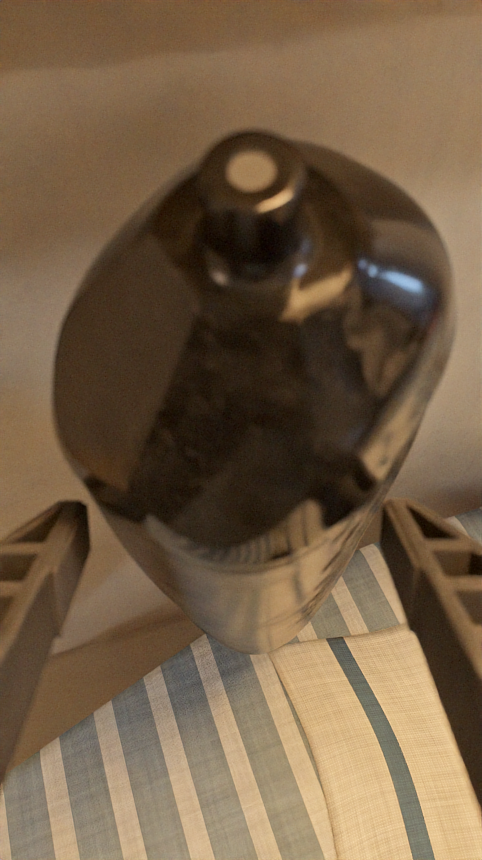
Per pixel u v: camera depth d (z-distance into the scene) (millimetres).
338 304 84
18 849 332
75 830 337
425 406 111
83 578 425
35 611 101
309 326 83
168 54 214
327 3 220
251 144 77
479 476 517
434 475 490
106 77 213
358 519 129
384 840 337
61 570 112
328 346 85
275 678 386
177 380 89
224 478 94
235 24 215
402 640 400
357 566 431
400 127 264
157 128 230
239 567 103
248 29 217
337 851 333
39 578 105
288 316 83
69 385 103
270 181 75
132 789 349
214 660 392
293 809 345
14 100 208
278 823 341
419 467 473
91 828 338
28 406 303
